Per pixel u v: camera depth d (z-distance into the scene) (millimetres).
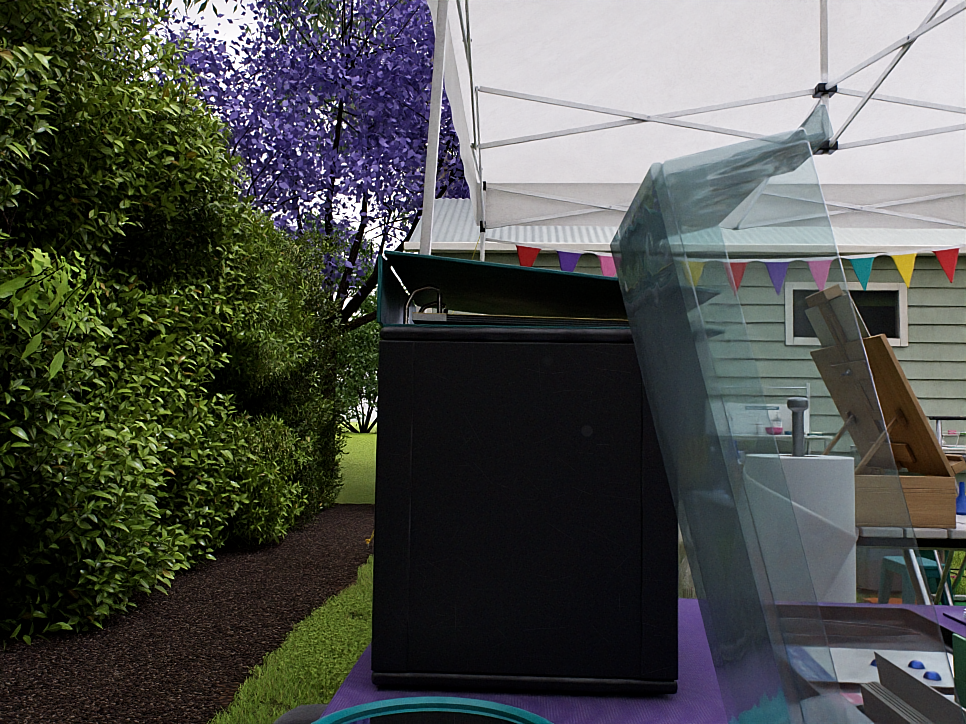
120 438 3460
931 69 4202
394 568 466
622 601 460
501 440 469
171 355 4606
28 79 2920
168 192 4262
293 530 6630
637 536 462
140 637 3383
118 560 3495
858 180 5050
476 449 469
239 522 5386
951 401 7565
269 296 5603
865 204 5069
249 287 5178
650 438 464
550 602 462
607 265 5077
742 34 4140
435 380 473
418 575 466
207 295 4828
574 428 468
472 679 460
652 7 3667
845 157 4858
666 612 457
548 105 4305
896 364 1295
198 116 4630
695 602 706
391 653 463
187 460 4479
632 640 458
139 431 3977
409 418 471
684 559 2808
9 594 3593
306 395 6664
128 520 3751
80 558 3425
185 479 4479
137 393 4284
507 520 466
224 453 4665
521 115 4304
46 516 3277
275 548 5719
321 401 7224
